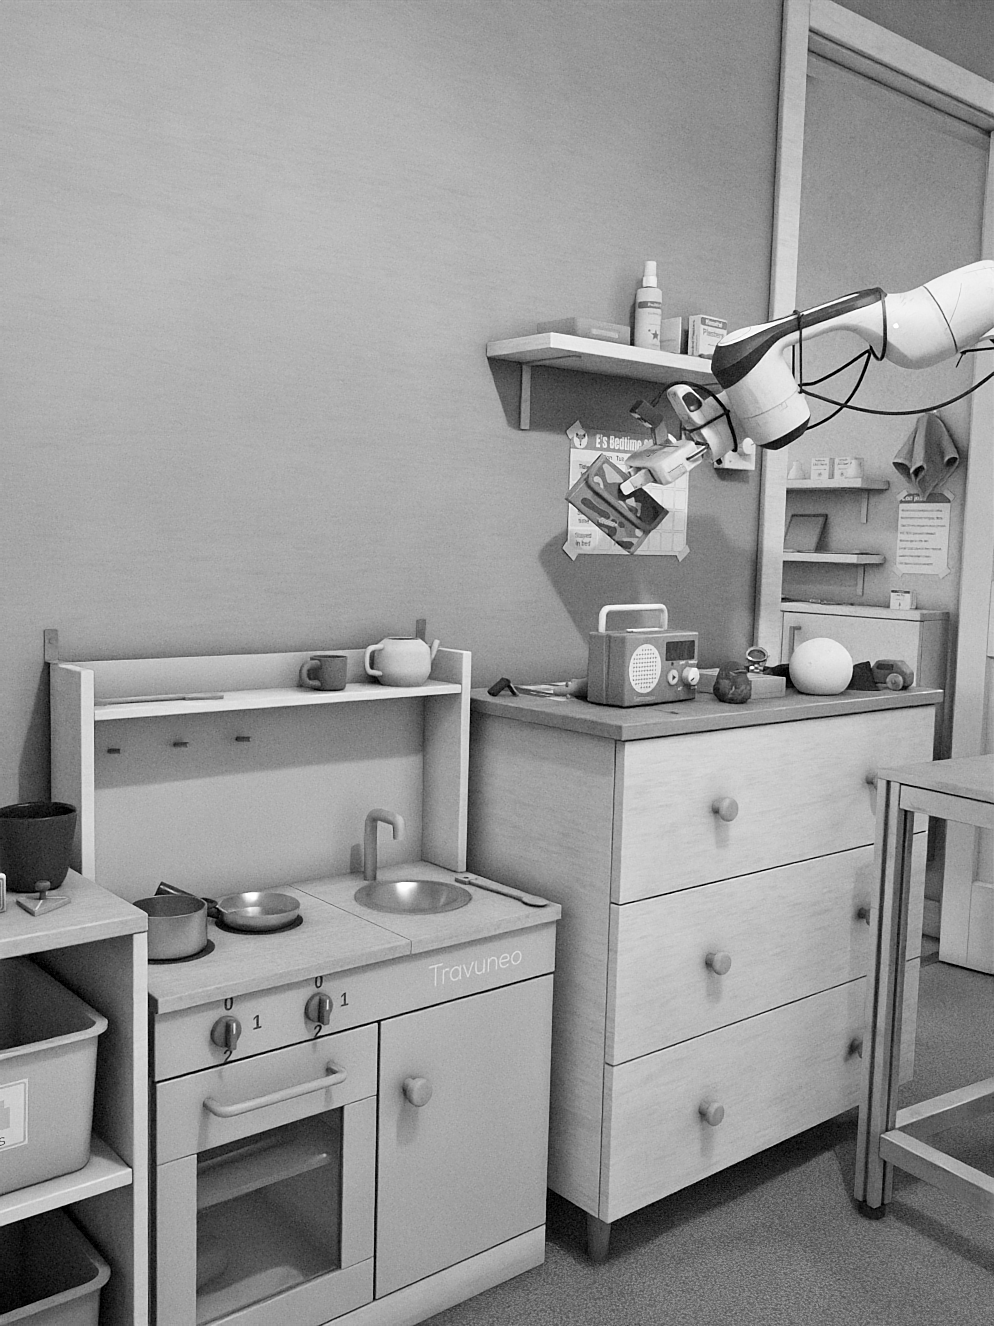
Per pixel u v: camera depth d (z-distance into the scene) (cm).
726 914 178.1
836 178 339.5
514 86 190.8
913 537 325.8
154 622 160.8
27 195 145.7
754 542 238.5
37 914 125.6
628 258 209.9
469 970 159.4
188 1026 134.0
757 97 227.3
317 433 173.9
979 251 308.7
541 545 203.1
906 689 208.7
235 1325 141.4
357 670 178.9
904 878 182.7
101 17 149.4
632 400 213.6
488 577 196.4
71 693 145.7
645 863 165.9
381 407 180.4
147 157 154.6
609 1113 166.5
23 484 148.5
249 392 166.6
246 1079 139.4
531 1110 169.0
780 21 229.5
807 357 349.2
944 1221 187.2
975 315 171.2
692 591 228.2
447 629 192.1
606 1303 164.8
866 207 332.7
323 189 171.0
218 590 166.3
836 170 339.4
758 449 236.7
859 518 338.3
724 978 179.2
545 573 204.2
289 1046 143.0
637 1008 167.5
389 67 176.1
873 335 174.7
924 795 176.6
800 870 188.8
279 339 168.8
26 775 151.9
